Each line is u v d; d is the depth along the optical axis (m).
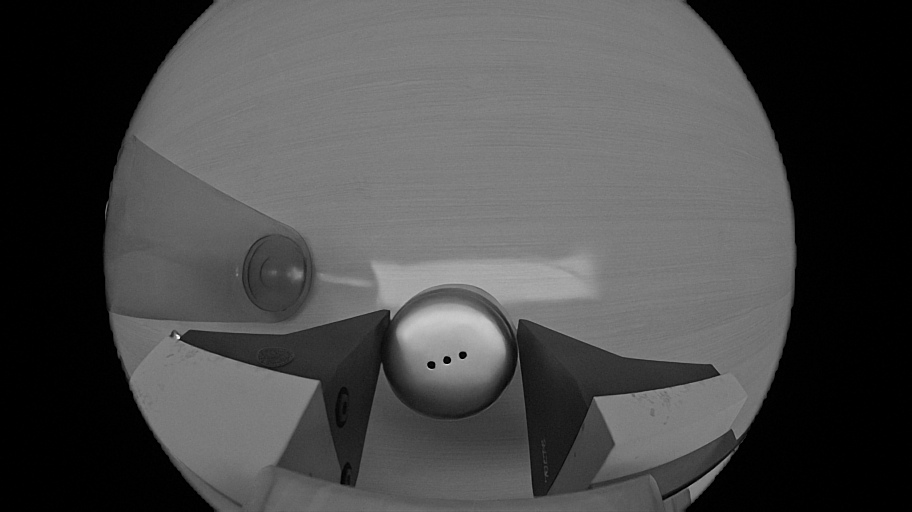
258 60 0.244
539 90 0.219
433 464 0.183
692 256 0.194
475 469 0.181
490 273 0.200
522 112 0.216
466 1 0.239
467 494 0.178
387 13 0.241
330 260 0.207
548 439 0.062
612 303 0.193
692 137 0.208
